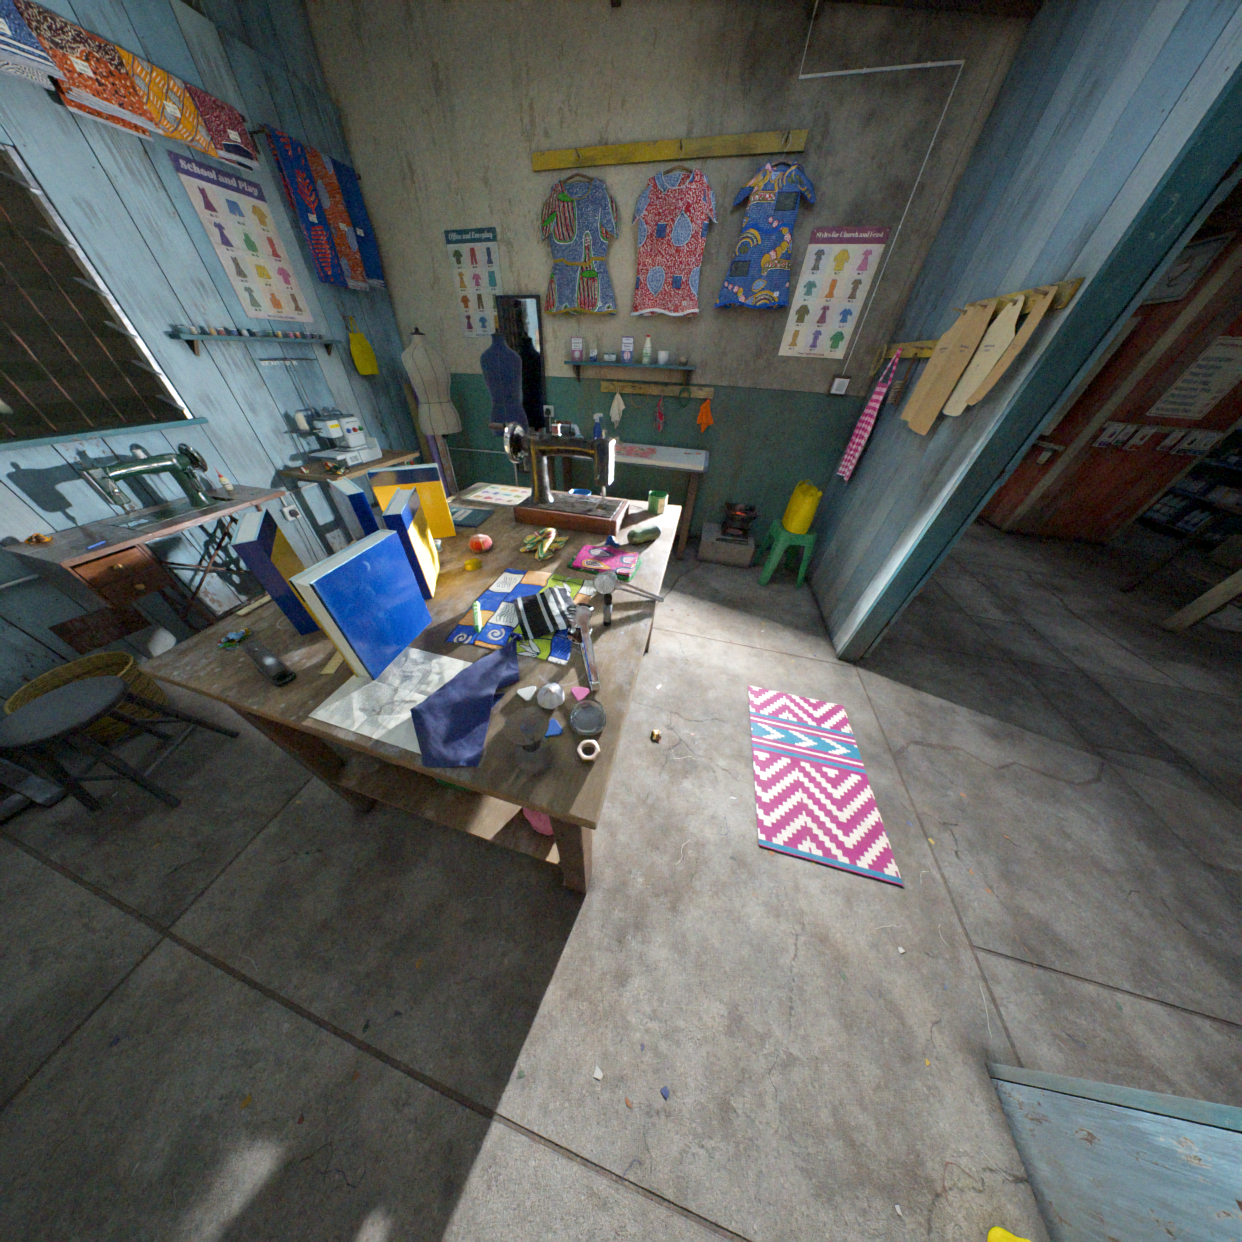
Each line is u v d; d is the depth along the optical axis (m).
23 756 1.329
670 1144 0.709
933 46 1.384
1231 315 2.361
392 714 0.596
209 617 1.639
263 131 1.635
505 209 2.083
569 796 0.497
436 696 0.603
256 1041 0.796
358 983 0.885
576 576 0.983
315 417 2.191
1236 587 1.999
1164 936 0.994
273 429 2.031
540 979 0.907
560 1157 0.692
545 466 1.208
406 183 2.120
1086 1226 0.585
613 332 2.350
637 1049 0.814
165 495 1.645
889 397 1.769
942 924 1.016
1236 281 2.267
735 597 2.428
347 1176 0.664
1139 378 2.670
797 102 1.565
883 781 1.380
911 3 1.325
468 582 0.942
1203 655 2.078
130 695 1.134
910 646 2.064
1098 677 1.891
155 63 1.341
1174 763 1.466
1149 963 0.946
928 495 1.430
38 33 1.063
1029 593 2.619
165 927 0.950
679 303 2.111
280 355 1.983
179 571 1.751
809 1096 0.762
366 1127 0.711
